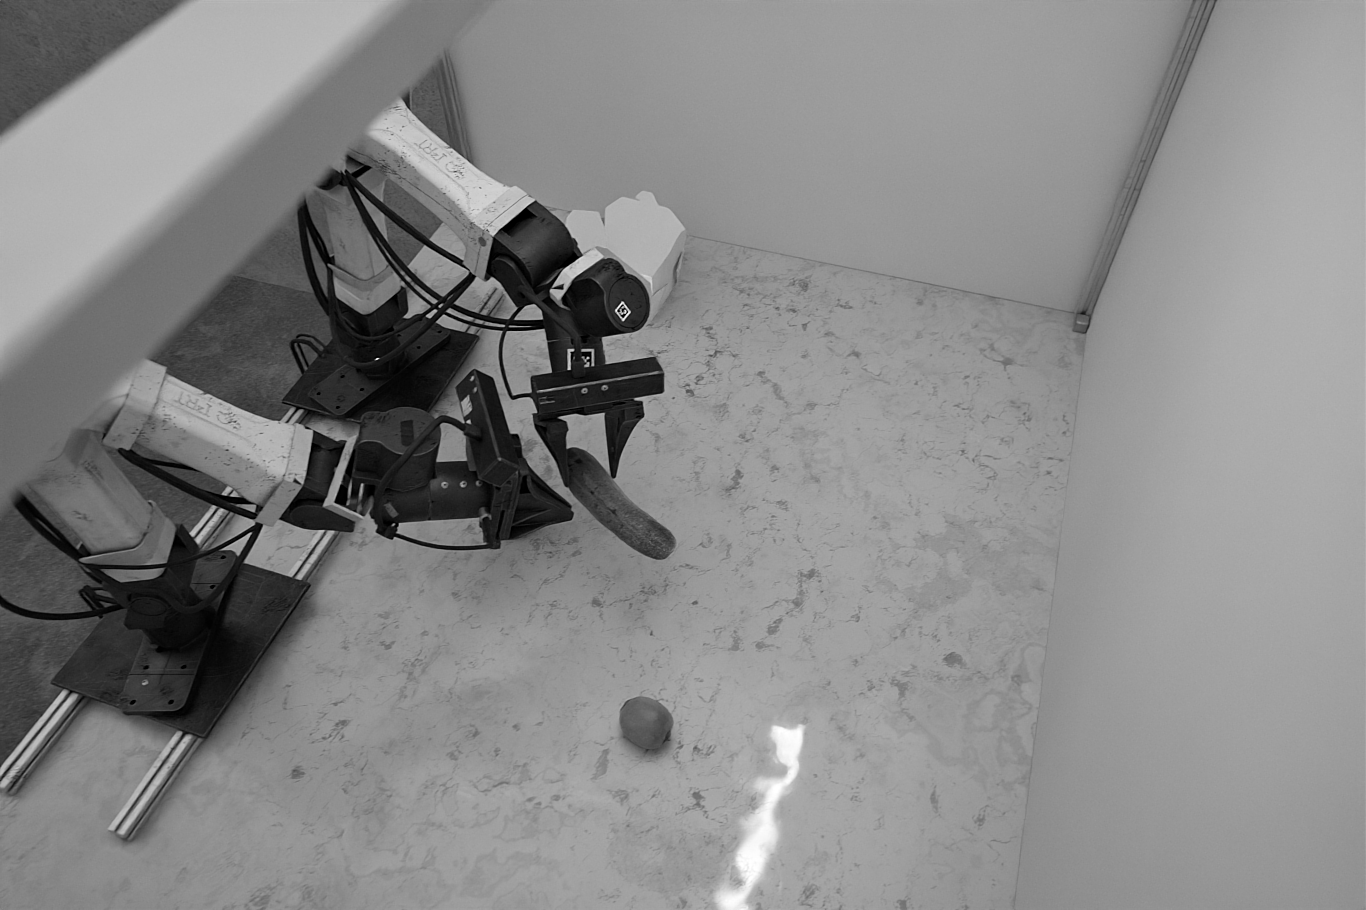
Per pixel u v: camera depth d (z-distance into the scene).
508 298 1.489
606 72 1.407
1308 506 0.483
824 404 1.339
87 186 0.138
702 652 1.104
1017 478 1.252
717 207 1.518
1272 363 0.589
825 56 1.282
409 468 0.884
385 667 1.099
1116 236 1.312
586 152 1.523
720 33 1.307
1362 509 0.426
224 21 0.167
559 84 1.448
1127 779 0.668
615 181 1.546
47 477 0.843
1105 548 0.922
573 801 0.999
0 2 2.221
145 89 0.154
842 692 1.070
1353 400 0.463
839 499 1.236
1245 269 0.695
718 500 1.239
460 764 1.026
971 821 0.979
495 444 0.887
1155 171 1.178
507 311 1.471
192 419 0.833
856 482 1.253
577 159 1.539
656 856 0.963
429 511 0.944
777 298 1.478
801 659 1.096
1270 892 0.422
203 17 0.168
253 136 0.147
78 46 2.245
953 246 1.430
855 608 1.136
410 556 1.193
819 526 1.211
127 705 1.036
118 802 1.008
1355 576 0.417
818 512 1.224
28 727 1.865
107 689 1.059
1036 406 1.330
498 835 0.979
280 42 0.163
